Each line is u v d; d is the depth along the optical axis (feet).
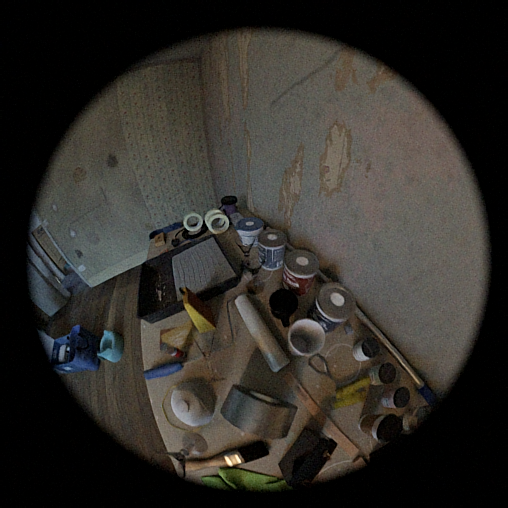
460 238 0.321
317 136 1.027
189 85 2.354
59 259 4.462
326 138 0.962
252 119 1.685
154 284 1.602
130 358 2.622
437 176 0.351
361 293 1.298
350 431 0.449
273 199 2.223
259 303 1.428
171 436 0.441
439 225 0.452
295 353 0.887
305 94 0.806
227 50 0.896
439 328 0.494
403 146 0.463
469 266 0.274
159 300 1.425
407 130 0.371
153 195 4.476
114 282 4.810
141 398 1.858
